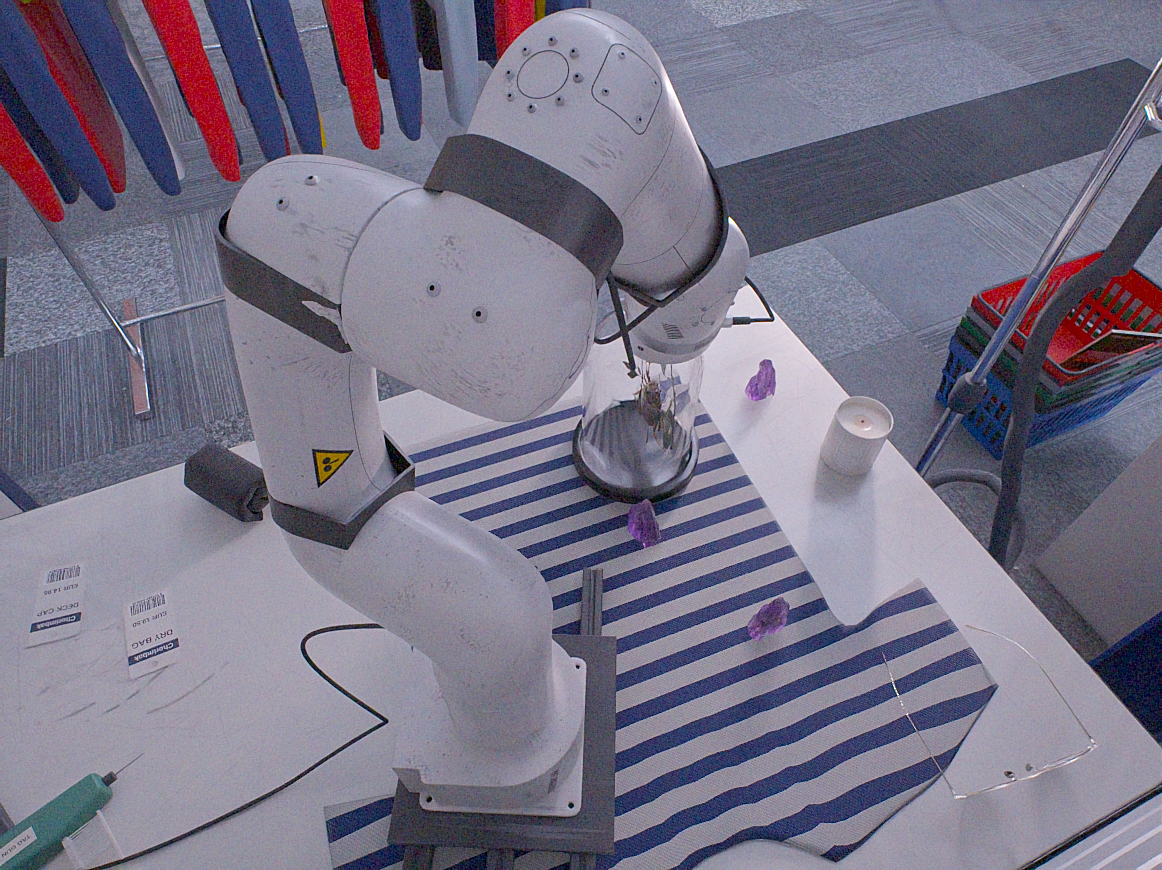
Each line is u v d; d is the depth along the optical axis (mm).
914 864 602
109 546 780
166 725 668
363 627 515
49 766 647
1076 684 691
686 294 479
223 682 692
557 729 564
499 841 586
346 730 666
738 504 809
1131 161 2819
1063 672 698
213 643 715
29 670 699
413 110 1745
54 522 798
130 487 825
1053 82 3184
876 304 2336
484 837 588
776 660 702
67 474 1938
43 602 740
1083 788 637
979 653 709
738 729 664
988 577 758
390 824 593
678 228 357
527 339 272
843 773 641
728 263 477
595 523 794
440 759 552
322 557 435
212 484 767
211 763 649
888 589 750
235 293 326
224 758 651
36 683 692
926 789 635
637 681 690
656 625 724
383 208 291
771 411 892
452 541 426
